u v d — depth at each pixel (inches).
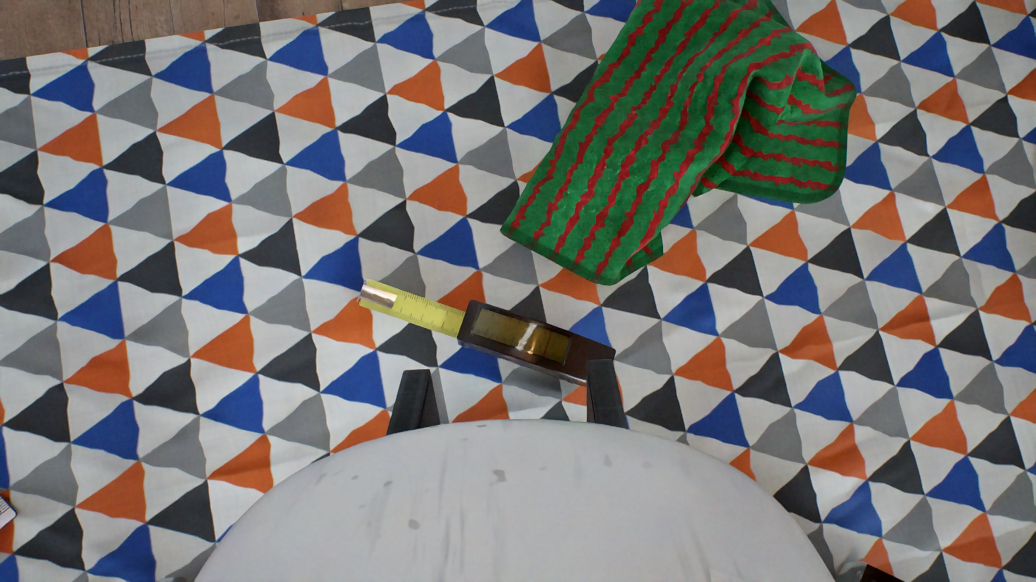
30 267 9.82
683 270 10.70
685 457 2.34
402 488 2.07
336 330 10.08
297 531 2.05
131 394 9.68
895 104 11.47
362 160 10.52
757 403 10.46
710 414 10.37
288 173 10.39
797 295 10.80
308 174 10.41
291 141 10.47
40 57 10.33
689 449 2.45
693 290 10.66
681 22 10.40
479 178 10.64
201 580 2.21
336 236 10.29
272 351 9.95
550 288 10.46
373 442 2.46
